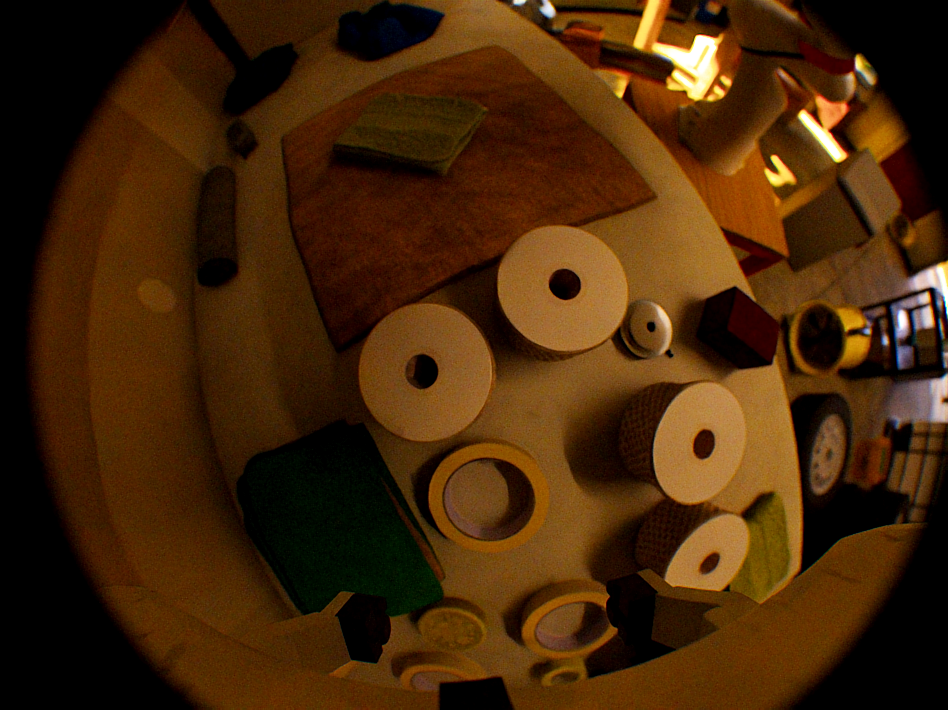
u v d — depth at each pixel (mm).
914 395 930
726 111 321
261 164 318
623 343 264
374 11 317
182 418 227
